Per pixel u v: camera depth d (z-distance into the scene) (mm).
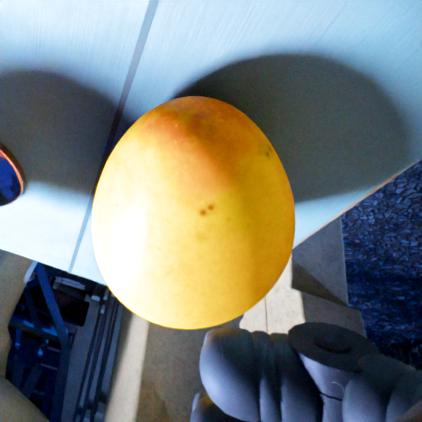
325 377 61
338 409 60
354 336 68
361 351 64
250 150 123
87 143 198
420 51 119
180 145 123
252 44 133
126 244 136
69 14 144
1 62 172
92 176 220
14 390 594
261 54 134
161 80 155
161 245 128
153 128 131
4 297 711
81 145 201
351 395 58
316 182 173
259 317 363
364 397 57
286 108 148
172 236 126
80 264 320
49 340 897
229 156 120
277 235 128
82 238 283
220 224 122
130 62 152
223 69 143
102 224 147
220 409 75
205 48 139
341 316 306
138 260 134
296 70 135
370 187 167
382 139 147
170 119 129
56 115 189
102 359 1232
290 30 125
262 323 354
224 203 120
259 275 130
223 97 153
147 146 130
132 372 476
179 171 122
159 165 126
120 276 144
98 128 187
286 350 66
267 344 68
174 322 142
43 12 146
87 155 206
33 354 1018
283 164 171
